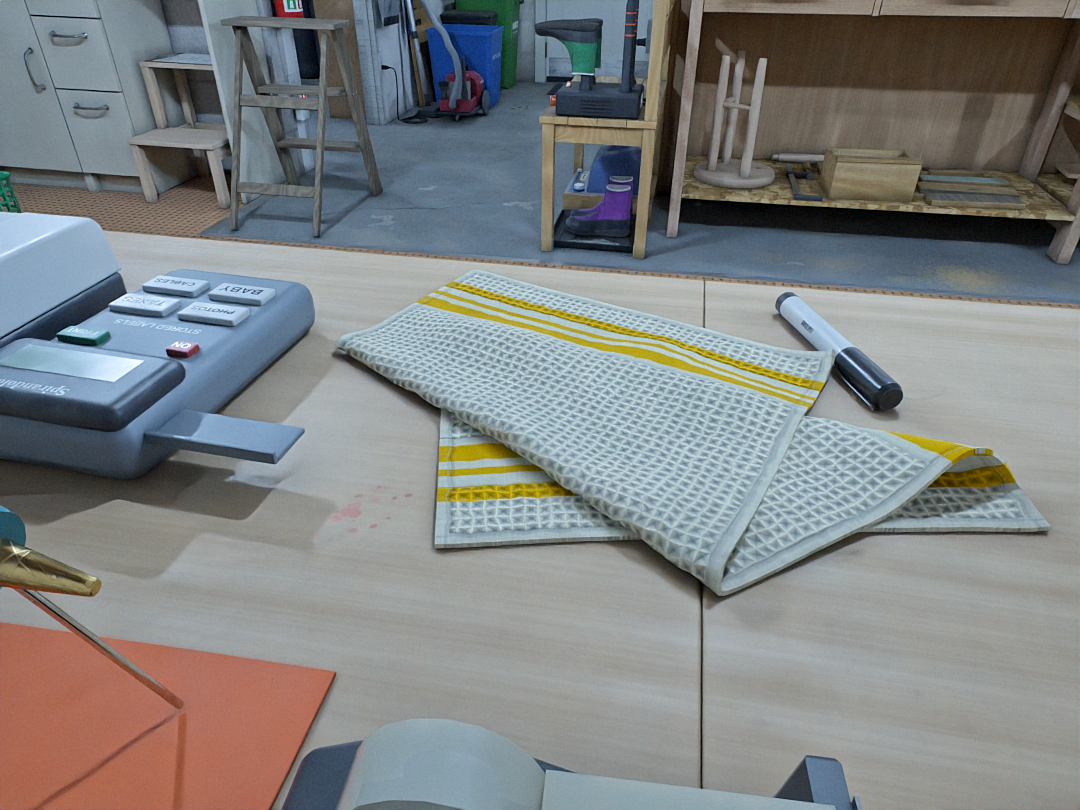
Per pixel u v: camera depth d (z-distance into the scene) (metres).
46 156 3.084
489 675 0.280
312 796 0.204
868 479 0.367
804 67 2.894
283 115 3.216
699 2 2.358
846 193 2.627
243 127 2.970
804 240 2.759
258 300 0.466
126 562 0.328
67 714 0.264
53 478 0.377
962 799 0.243
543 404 0.422
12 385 0.365
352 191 3.223
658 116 2.461
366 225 2.861
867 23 2.781
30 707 0.266
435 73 4.604
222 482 0.375
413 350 0.472
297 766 0.250
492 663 0.284
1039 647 0.294
